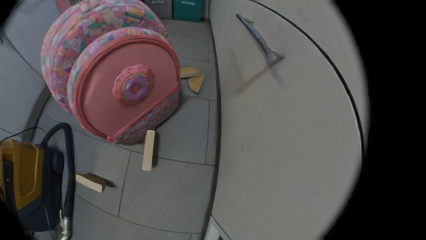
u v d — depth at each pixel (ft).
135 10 0.347
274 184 0.283
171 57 0.663
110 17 0.294
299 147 0.224
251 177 0.448
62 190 0.859
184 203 1.006
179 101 1.587
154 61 0.579
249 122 0.605
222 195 0.671
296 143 0.242
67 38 0.227
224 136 0.957
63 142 1.202
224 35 1.250
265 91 0.478
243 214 0.370
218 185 0.797
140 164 1.194
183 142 1.334
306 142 0.198
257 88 0.556
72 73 0.316
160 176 1.145
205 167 1.203
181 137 1.361
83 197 0.899
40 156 0.658
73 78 0.323
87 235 0.605
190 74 1.654
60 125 1.218
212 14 2.208
